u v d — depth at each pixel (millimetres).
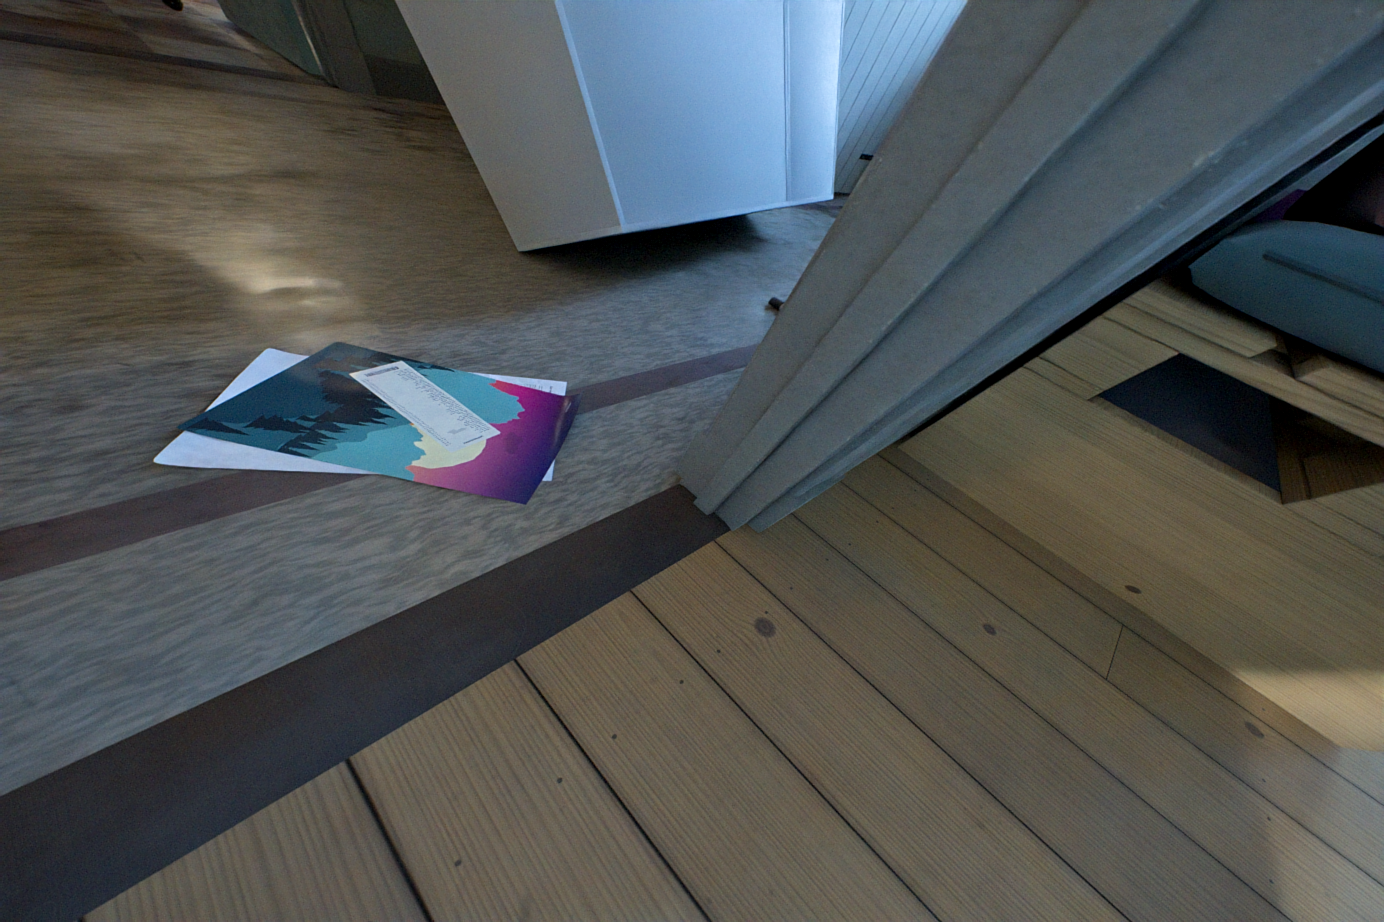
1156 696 530
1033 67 156
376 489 466
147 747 291
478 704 356
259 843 277
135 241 649
